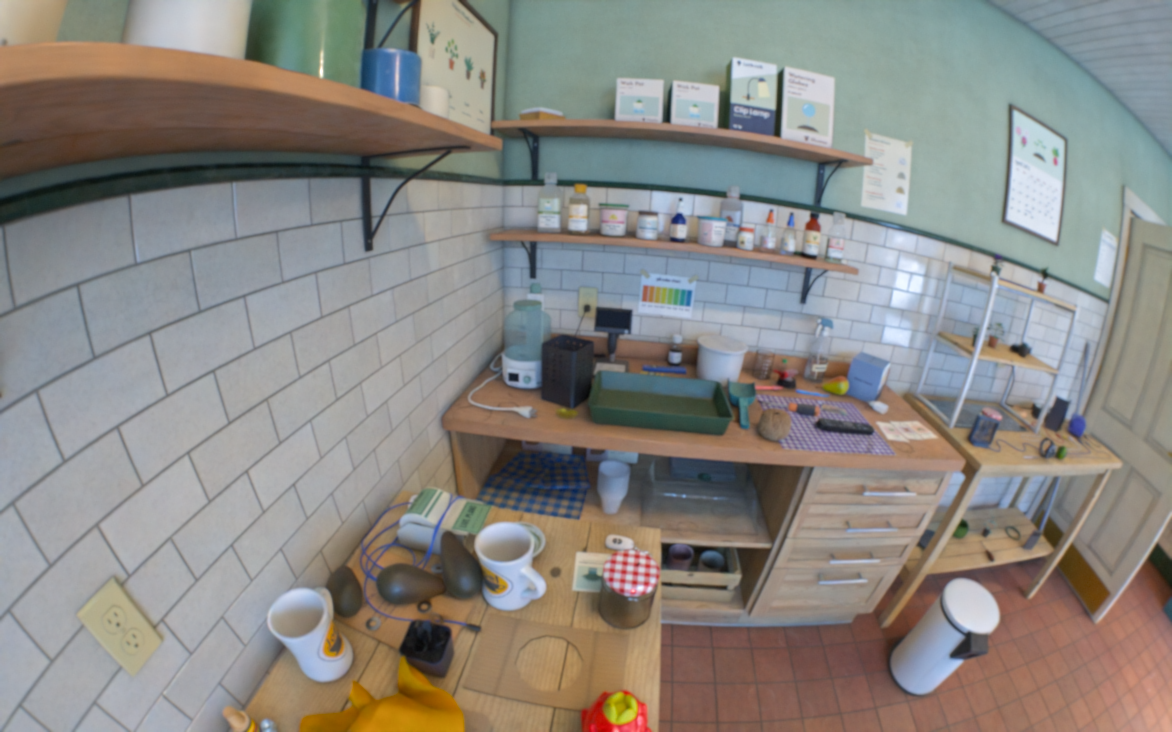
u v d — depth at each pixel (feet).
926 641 3.197
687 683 3.969
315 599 1.483
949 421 3.814
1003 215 3.605
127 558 0.833
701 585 4.702
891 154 3.750
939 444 3.359
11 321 0.420
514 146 4.447
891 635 4.136
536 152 4.422
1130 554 2.409
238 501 1.448
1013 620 3.640
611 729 1.145
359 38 1.055
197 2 0.462
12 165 0.267
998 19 2.444
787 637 4.428
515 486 4.753
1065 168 2.959
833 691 3.580
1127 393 3.128
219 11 0.530
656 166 4.334
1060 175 3.057
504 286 5.140
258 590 1.511
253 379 1.544
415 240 2.884
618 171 4.417
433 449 3.558
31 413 0.508
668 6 3.537
